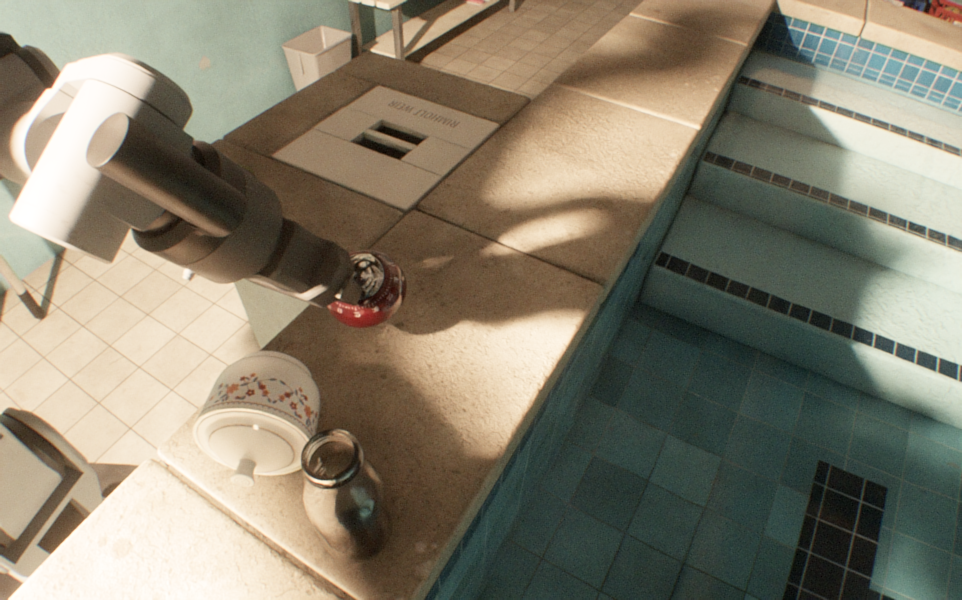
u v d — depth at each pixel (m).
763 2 1.465
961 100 1.435
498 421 0.570
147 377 1.595
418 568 0.471
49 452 0.736
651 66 1.139
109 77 0.315
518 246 0.754
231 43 2.240
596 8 3.654
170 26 1.972
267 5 2.315
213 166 0.377
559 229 0.777
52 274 1.864
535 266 0.725
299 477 0.522
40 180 0.303
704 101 1.045
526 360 0.623
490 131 0.945
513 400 0.587
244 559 0.469
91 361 1.623
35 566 0.743
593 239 0.765
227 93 2.329
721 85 1.096
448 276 0.708
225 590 0.451
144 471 0.518
